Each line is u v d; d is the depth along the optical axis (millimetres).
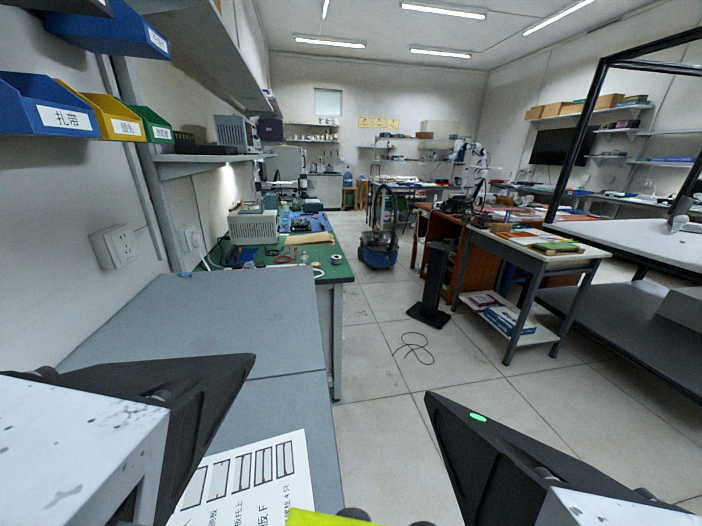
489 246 1580
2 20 379
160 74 823
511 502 61
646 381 1417
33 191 411
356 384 1360
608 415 1224
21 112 250
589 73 3562
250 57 2616
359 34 3856
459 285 1914
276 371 428
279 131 2808
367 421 1173
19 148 393
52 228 439
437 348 1626
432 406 107
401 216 3956
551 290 1913
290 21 3518
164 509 57
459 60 4814
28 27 416
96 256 528
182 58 994
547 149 4133
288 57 4616
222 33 765
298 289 686
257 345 484
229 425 342
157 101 796
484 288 2101
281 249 1190
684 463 1036
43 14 439
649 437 1131
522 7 3071
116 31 456
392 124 5417
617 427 1170
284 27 3691
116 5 444
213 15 665
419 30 3692
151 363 75
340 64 4812
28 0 343
